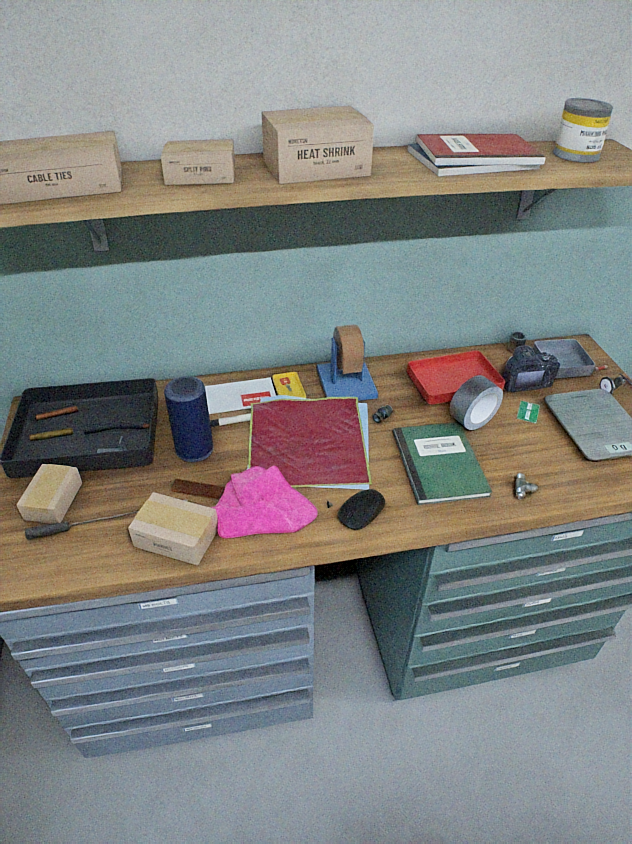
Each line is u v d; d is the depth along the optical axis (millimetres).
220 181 1046
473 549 1252
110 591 1051
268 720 1600
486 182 1078
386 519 1154
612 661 1873
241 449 1295
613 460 1279
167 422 1358
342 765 1643
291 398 1402
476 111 1208
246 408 1395
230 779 1612
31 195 984
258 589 1193
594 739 1692
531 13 1104
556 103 1227
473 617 1446
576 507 1179
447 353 1571
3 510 1159
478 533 1155
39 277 1254
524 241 1429
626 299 1607
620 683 1818
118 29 998
